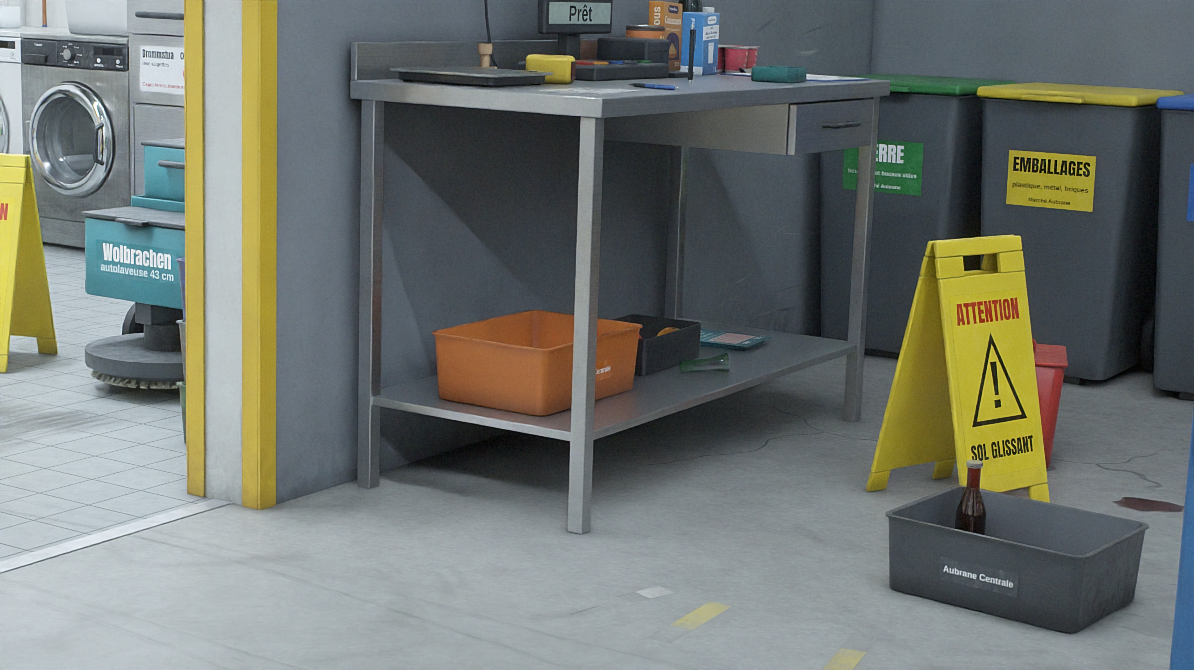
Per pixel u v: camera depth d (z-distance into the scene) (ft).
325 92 13.373
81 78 24.632
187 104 13.162
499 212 15.350
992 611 11.580
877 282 19.463
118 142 24.433
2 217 17.548
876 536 13.197
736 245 18.866
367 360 13.802
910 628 11.312
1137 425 16.914
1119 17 19.487
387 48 13.703
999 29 20.179
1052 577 11.286
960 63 20.461
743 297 19.133
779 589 11.962
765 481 14.566
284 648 10.625
